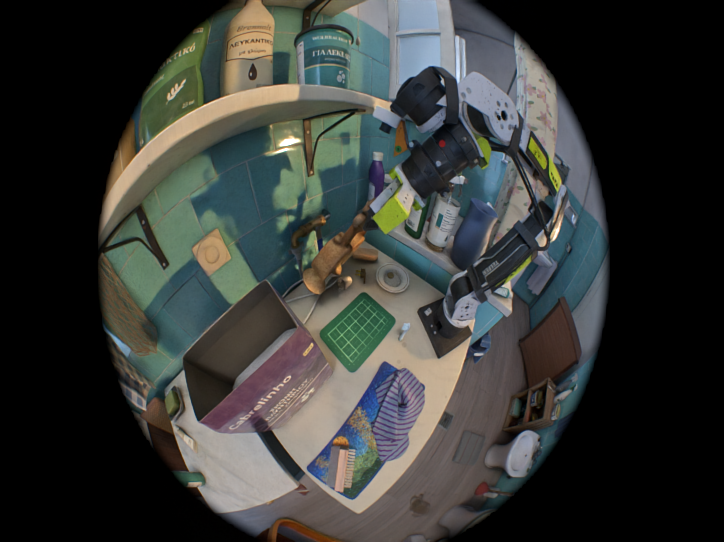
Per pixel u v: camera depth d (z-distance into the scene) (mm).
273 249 406
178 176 122
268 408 132
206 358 121
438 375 283
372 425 217
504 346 932
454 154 119
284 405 166
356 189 571
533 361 546
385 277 489
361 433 210
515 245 173
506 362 812
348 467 154
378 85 365
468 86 60
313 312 408
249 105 76
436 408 229
